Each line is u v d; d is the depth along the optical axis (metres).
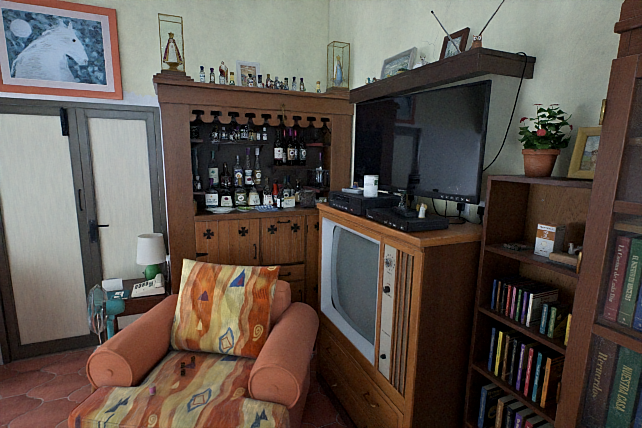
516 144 1.473
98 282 2.721
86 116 2.509
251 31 2.820
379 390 1.656
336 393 2.114
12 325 2.547
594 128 1.095
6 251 2.462
